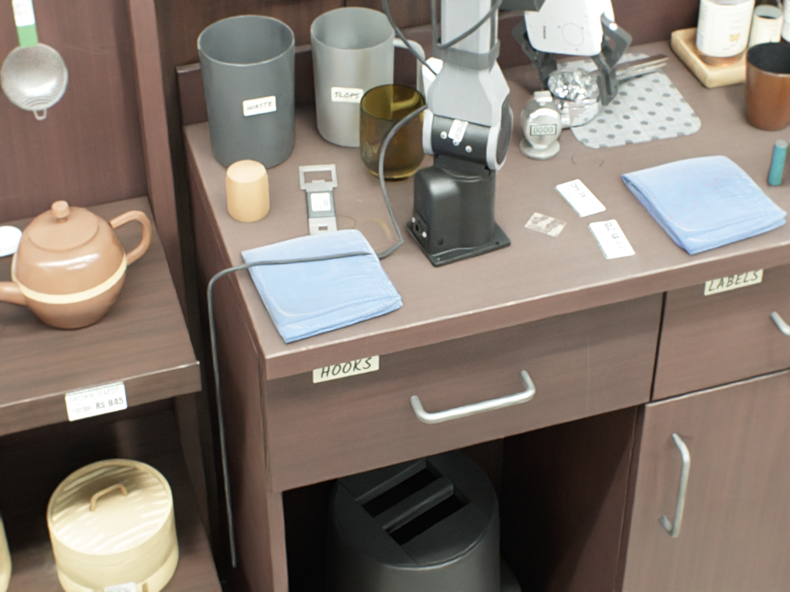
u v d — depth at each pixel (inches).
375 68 66.04
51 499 68.99
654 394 66.84
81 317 62.42
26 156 67.84
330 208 64.14
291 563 89.36
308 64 70.03
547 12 67.44
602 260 61.66
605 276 60.82
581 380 64.79
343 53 65.24
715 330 65.76
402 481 83.11
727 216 63.33
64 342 62.61
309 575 90.48
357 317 58.24
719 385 68.18
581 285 60.36
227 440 74.79
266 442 61.30
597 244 62.52
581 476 76.96
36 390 60.29
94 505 68.00
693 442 69.60
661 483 70.54
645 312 63.70
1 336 62.92
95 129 68.20
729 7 71.26
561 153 67.91
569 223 63.69
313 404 60.50
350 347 58.04
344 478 78.89
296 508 86.86
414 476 82.88
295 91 70.63
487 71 57.22
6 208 69.02
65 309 61.70
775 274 64.98
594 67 73.81
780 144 64.72
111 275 62.26
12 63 62.49
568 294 60.22
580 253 62.03
